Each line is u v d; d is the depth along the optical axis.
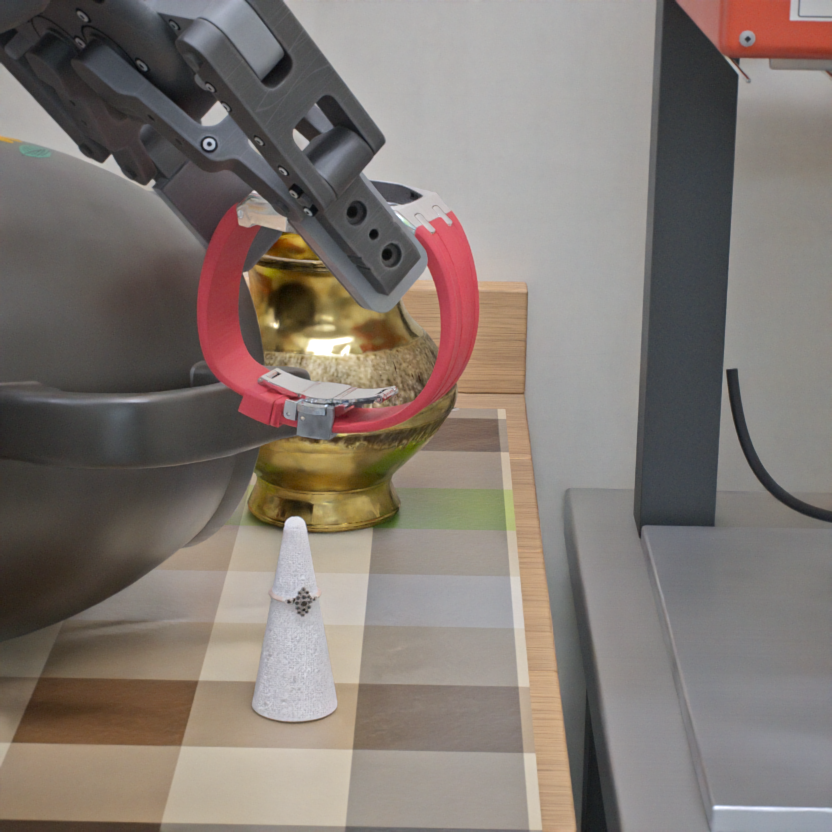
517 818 0.783
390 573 1.011
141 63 0.575
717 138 1.188
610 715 1.022
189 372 0.873
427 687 0.890
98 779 0.807
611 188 1.289
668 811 0.931
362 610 0.968
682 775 0.964
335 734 0.847
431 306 1.284
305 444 1.024
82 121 0.630
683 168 1.192
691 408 1.228
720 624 1.096
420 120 1.279
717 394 1.225
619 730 1.006
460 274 0.632
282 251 1.085
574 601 1.226
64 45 0.601
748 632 1.087
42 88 0.650
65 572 0.858
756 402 1.322
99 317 0.841
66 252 0.842
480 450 1.188
